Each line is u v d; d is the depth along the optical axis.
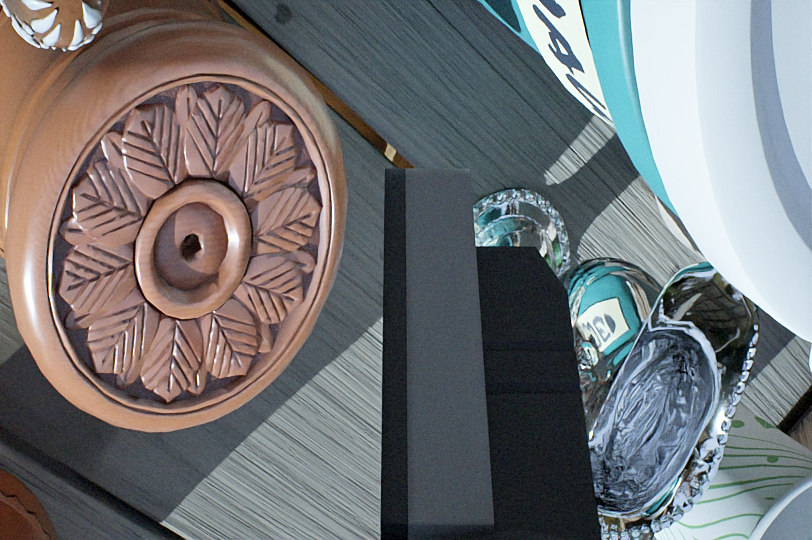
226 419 0.556
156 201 0.398
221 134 0.400
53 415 0.518
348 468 0.593
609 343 0.509
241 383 0.431
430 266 0.103
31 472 0.522
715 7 0.336
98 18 0.329
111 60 0.384
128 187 0.393
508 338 0.104
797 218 0.376
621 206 0.615
